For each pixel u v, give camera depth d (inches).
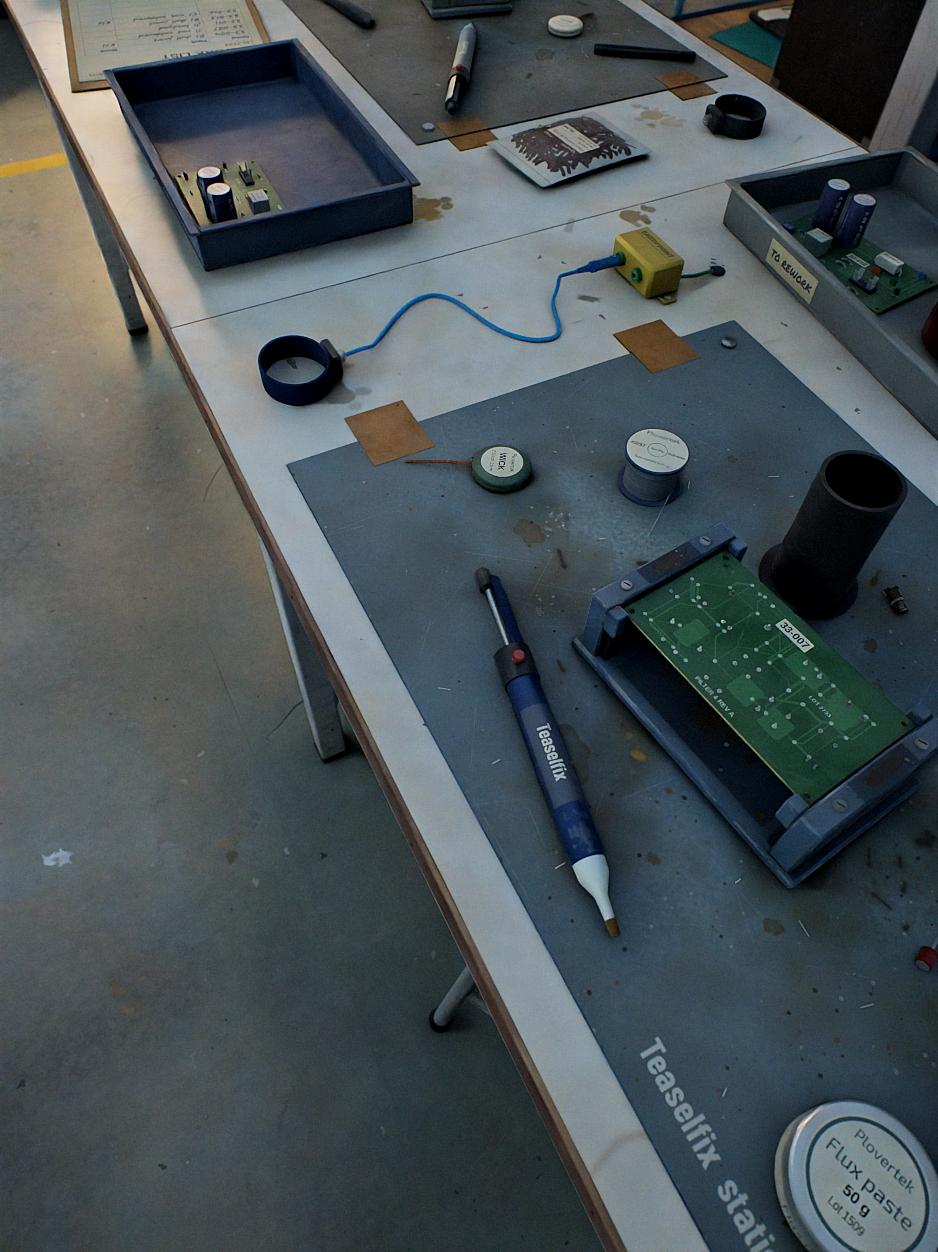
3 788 51.60
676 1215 14.28
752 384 26.52
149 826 50.50
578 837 17.14
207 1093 42.65
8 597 59.73
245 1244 39.21
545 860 17.63
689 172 34.02
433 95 37.02
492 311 28.42
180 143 33.88
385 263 29.83
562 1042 15.74
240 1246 39.16
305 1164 41.05
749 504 23.58
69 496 65.33
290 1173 40.83
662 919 17.00
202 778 52.34
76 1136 41.44
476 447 24.57
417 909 48.16
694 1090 15.28
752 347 27.58
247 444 24.48
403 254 30.17
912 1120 15.11
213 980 45.69
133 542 62.91
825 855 17.41
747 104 36.49
